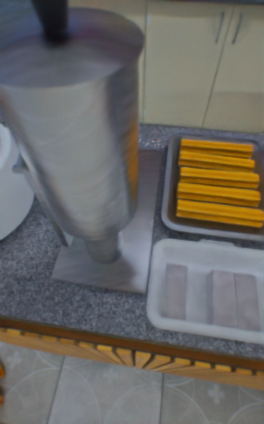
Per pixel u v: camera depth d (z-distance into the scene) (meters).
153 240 0.437
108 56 0.140
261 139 0.575
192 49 1.465
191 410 1.048
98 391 1.088
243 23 1.324
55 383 1.105
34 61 0.135
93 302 0.380
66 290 0.391
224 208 0.433
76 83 0.130
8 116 0.158
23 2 3.665
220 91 1.648
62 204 0.226
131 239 0.423
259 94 1.624
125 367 1.137
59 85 0.129
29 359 1.157
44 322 0.368
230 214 0.428
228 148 0.517
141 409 1.052
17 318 0.375
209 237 0.439
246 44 1.402
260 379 0.402
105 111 0.154
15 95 0.138
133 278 0.386
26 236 0.444
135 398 1.073
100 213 0.238
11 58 0.137
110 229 0.268
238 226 0.448
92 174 0.192
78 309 0.375
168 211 0.449
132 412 1.047
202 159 0.500
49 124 0.151
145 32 1.437
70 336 0.383
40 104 0.139
